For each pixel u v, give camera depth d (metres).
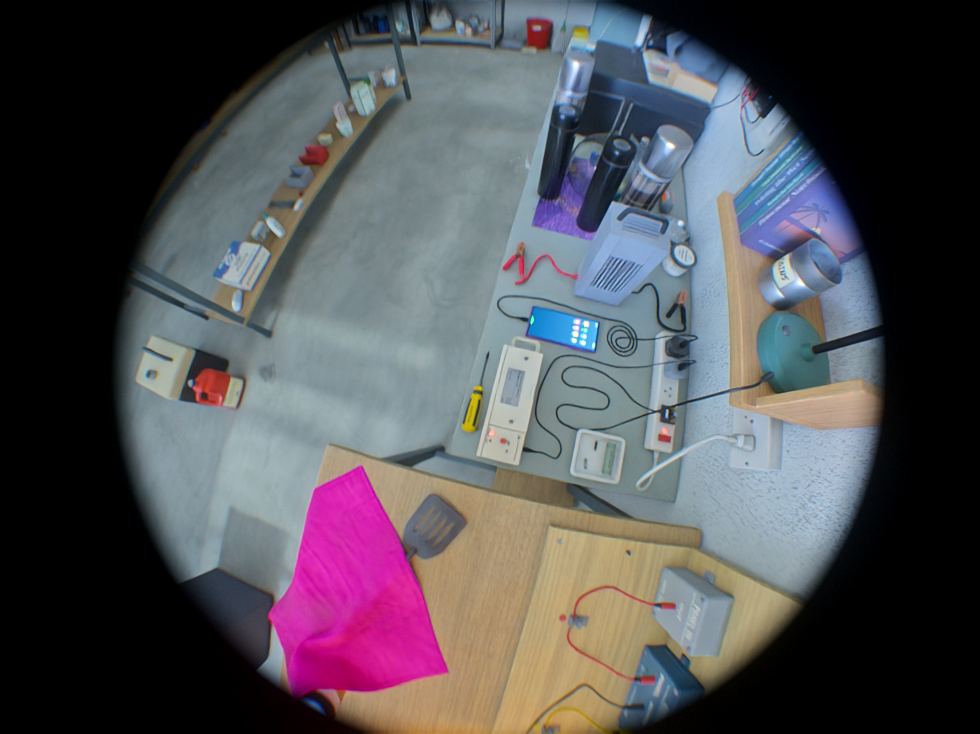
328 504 0.402
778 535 0.276
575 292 0.598
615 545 0.390
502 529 0.405
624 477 0.522
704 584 0.316
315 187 1.362
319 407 1.268
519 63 2.070
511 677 0.335
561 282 0.621
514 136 1.755
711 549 0.382
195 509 1.106
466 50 2.135
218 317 1.158
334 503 0.403
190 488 1.130
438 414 1.279
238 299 1.159
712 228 0.573
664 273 0.638
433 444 1.246
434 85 1.933
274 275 1.440
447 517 0.397
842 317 0.252
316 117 1.829
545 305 0.605
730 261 0.300
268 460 1.195
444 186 1.613
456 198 1.589
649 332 0.598
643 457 0.532
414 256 1.480
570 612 0.364
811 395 0.185
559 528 0.396
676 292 0.626
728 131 0.515
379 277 1.444
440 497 0.414
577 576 0.378
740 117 0.447
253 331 1.354
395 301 1.411
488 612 0.372
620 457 0.516
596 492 0.921
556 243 0.647
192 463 1.164
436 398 1.296
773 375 0.243
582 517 0.411
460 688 0.337
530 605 0.369
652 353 0.586
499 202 1.588
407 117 1.803
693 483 0.480
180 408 1.231
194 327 1.352
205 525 1.090
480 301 1.422
